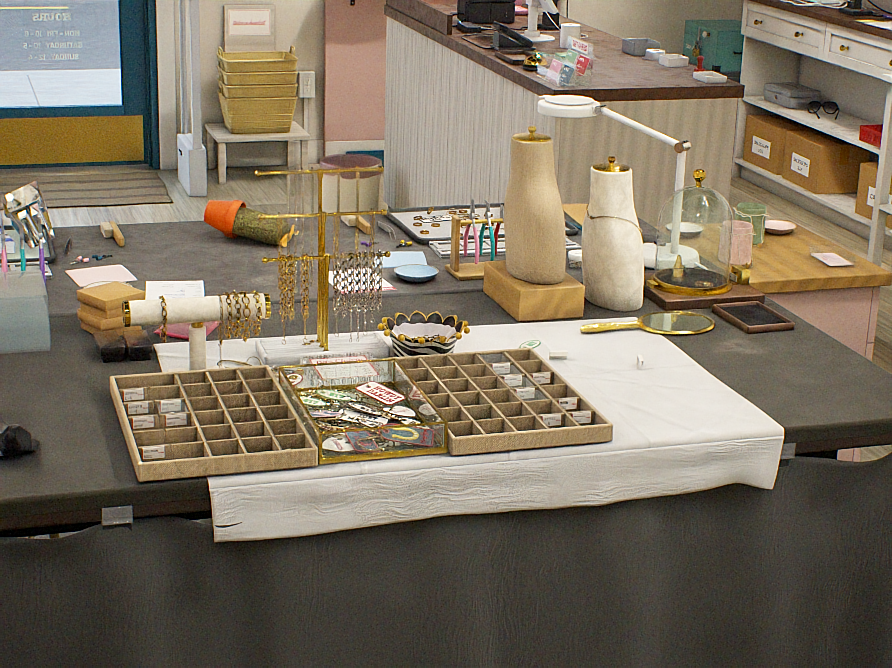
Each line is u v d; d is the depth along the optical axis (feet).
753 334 9.442
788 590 8.417
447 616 7.847
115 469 7.325
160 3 25.037
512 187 9.565
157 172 25.676
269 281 10.131
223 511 7.285
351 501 7.464
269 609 7.557
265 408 7.845
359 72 26.199
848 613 8.642
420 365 8.556
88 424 7.821
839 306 11.235
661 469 7.904
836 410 8.313
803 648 8.584
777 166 25.360
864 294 11.264
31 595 7.233
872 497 8.402
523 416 7.834
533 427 7.855
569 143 16.735
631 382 8.601
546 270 9.500
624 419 8.096
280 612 7.562
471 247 10.901
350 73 26.161
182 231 11.182
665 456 7.880
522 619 8.016
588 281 9.913
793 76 26.348
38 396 8.151
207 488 7.242
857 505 8.400
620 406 8.262
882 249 21.181
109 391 8.248
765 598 8.354
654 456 7.863
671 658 8.399
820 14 23.453
